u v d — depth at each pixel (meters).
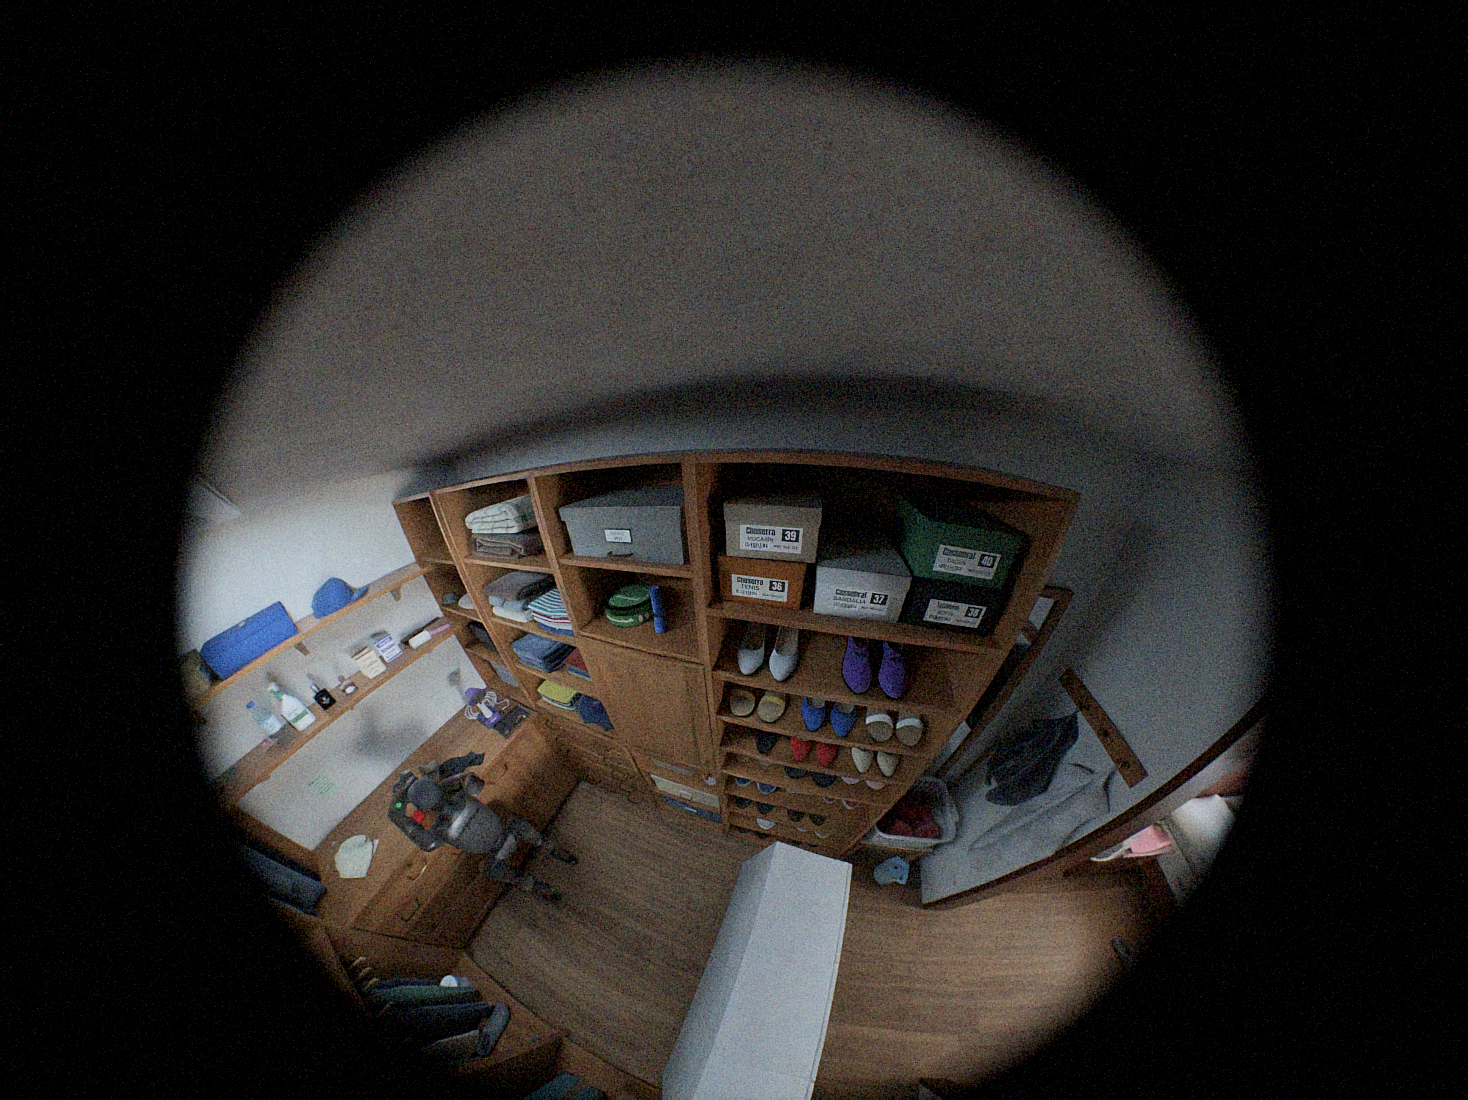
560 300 0.157
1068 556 0.636
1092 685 0.612
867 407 0.668
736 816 1.480
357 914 0.445
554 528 0.762
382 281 0.070
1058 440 0.514
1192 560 0.321
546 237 0.089
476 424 0.566
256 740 0.450
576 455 1.010
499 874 0.894
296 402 0.125
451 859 0.909
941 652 0.764
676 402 0.783
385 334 0.114
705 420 0.819
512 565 0.893
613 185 0.066
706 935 1.117
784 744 0.992
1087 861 0.860
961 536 0.456
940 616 0.546
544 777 1.566
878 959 0.925
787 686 0.731
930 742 0.725
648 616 0.953
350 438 0.300
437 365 0.198
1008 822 0.715
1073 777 0.544
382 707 1.005
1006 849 0.650
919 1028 0.594
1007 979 0.649
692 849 1.553
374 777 0.919
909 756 0.842
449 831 0.709
